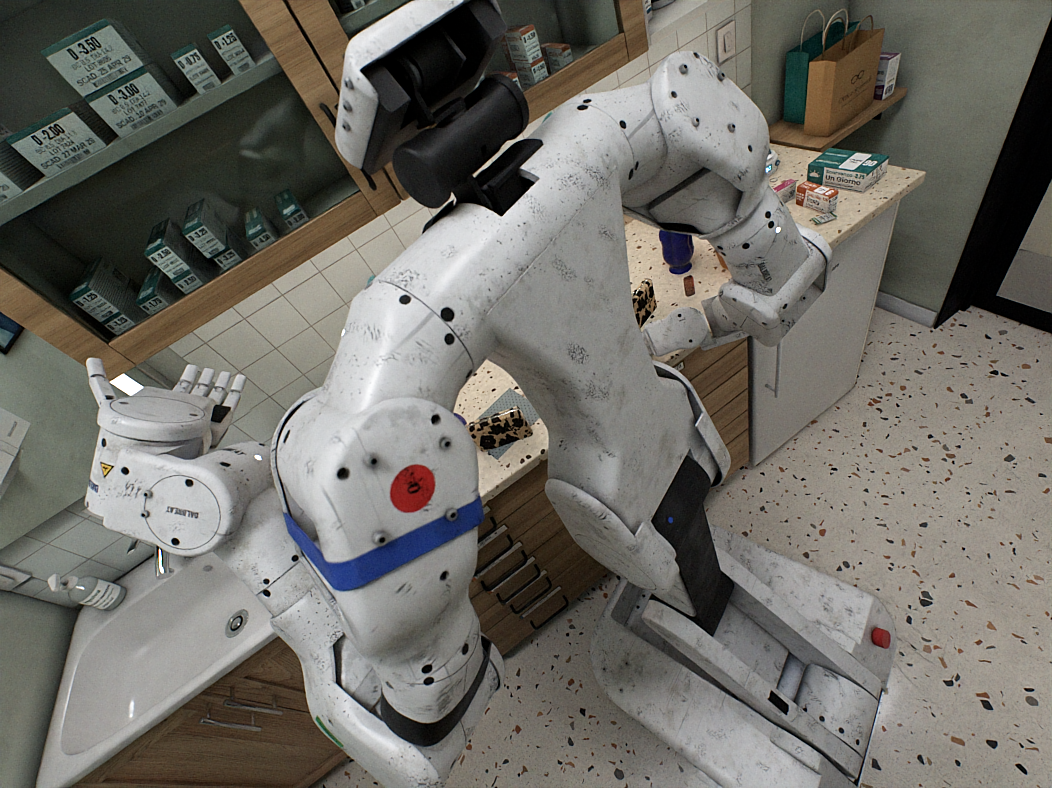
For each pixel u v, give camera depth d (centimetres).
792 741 92.1
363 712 38.7
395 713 36.5
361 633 27.3
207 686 97.3
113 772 99.0
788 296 59.7
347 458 25.7
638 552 54.5
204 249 76.7
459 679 35.5
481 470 101.7
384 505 27.1
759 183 49.8
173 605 123.4
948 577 131.8
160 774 108.0
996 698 113.7
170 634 123.9
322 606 41.2
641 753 130.0
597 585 163.4
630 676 110.3
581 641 153.6
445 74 32.1
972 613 125.2
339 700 39.2
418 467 28.3
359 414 27.2
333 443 26.0
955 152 142.5
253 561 40.8
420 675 33.4
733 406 134.7
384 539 26.9
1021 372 160.7
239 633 117.5
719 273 116.1
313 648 40.8
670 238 113.3
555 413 49.8
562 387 43.5
